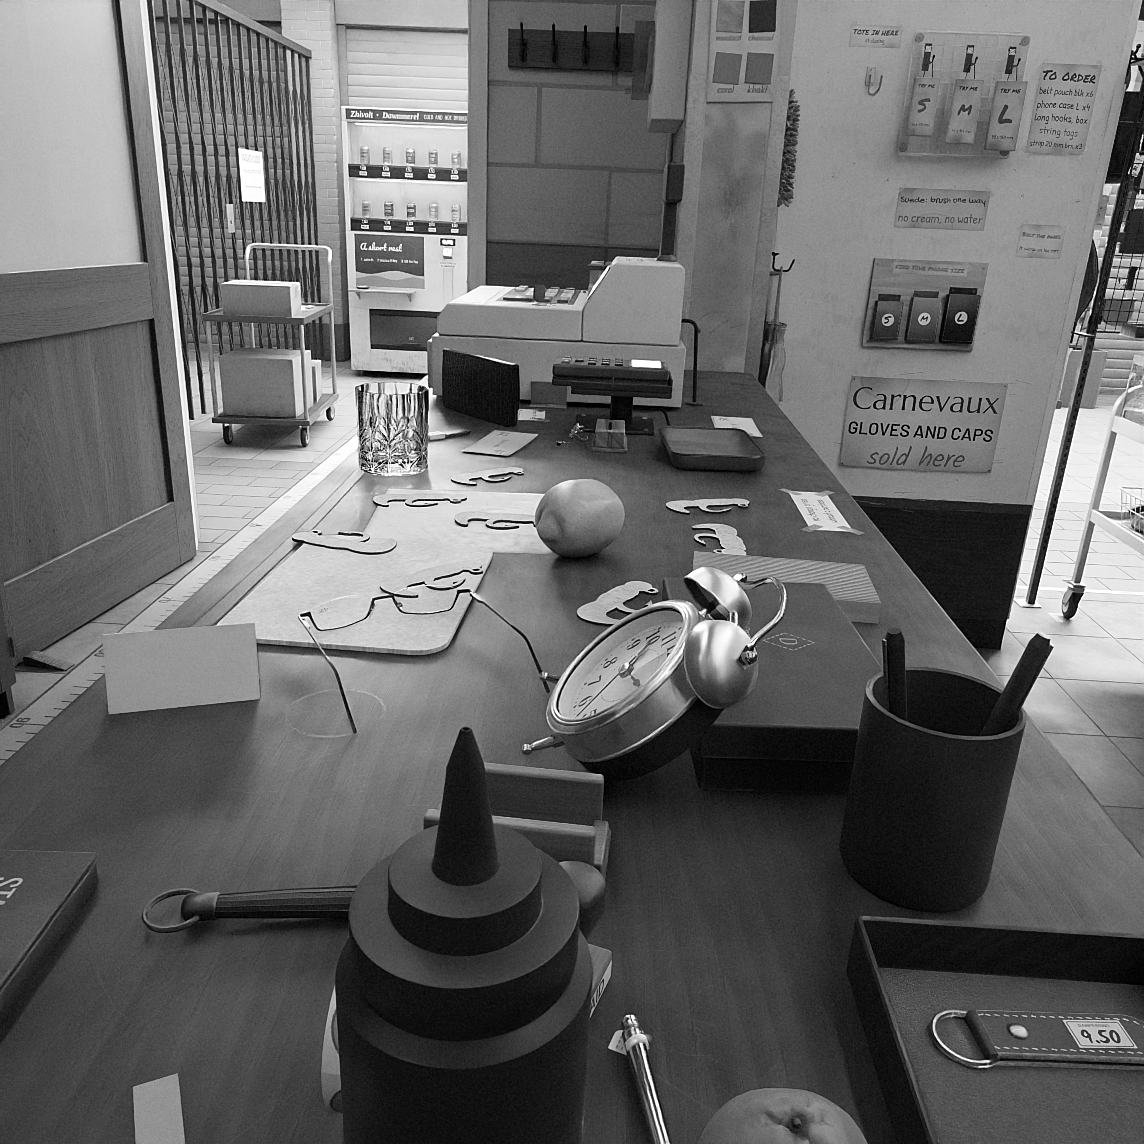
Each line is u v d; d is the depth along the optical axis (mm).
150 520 3158
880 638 756
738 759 539
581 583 842
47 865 437
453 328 1570
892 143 2511
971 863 447
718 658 484
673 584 724
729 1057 373
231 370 4910
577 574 862
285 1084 353
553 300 1669
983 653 2962
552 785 479
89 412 2825
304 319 4782
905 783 439
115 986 394
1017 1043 371
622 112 2898
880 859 458
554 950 189
